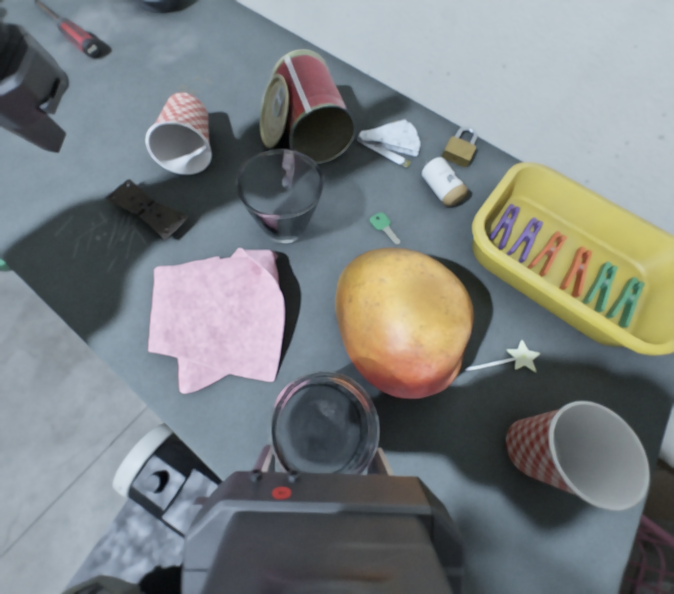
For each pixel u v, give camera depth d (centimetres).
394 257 29.2
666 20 31.3
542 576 28.8
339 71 54.9
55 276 37.1
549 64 39.2
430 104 52.4
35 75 19.2
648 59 33.9
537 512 30.7
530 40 38.7
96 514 97.0
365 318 27.4
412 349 25.3
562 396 35.2
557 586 28.5
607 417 27.2
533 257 41.7
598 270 41.6
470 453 32.4
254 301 36.6
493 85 44.6
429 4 42.6
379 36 49.7
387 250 30.9
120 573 79.0
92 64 51.8
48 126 25.7
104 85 50.0
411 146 47.6
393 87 54.3
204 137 40.0
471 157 47.0
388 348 25.9
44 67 19.6
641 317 38.6
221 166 45.0
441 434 32.9
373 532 12.7
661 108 35.9
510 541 29.6
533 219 43.0
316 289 38.4
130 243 39.3
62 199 41.3
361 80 54.3
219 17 59.0
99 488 99.6
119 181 42.9
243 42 56.5
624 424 26.4
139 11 58.2
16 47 18.8
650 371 37.0
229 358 33.9
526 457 29.3
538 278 35.2
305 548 11.8
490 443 32.8
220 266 37.1
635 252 41.6
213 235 40.5
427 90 51.0
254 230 41.2
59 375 111.8
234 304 36.0
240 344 34.7
